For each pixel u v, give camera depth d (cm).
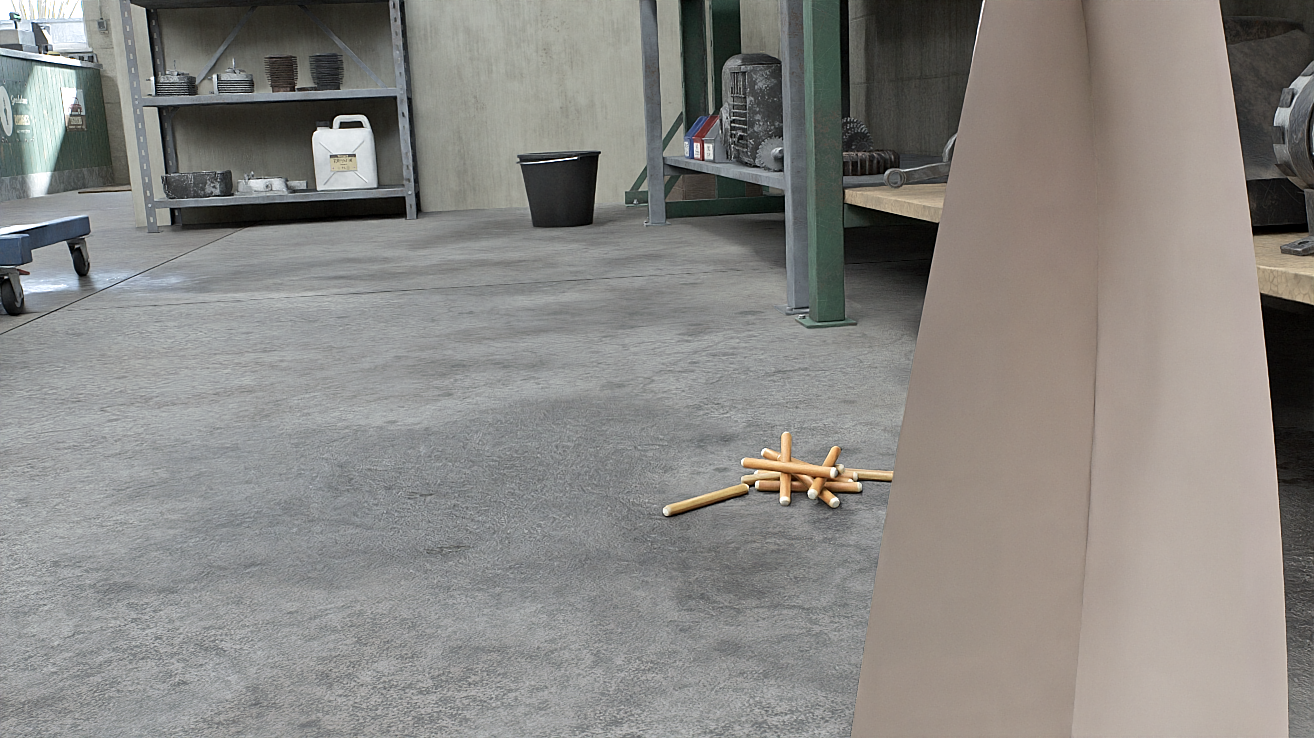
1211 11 28.4
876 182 223.2
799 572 98.5
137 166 513.1
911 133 379.5
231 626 92.5
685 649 85.2
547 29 525.8
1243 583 30.4
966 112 29.9
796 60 216.5
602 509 116.5
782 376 171.4
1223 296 29.7
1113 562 34.2
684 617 90.6
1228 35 128.1
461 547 107.7
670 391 165.1
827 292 208.7
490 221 464.8
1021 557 34.4
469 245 376.1
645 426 147.0
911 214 174.8
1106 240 34.3
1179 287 31.2
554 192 422.0
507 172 534.7
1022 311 33.1
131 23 463.8
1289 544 100.0
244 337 223.8
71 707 80.4
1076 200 33.9
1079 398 34.6
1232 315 29.5
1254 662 30.3
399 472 131.9
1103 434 34.5
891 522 32.7
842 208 206.4
